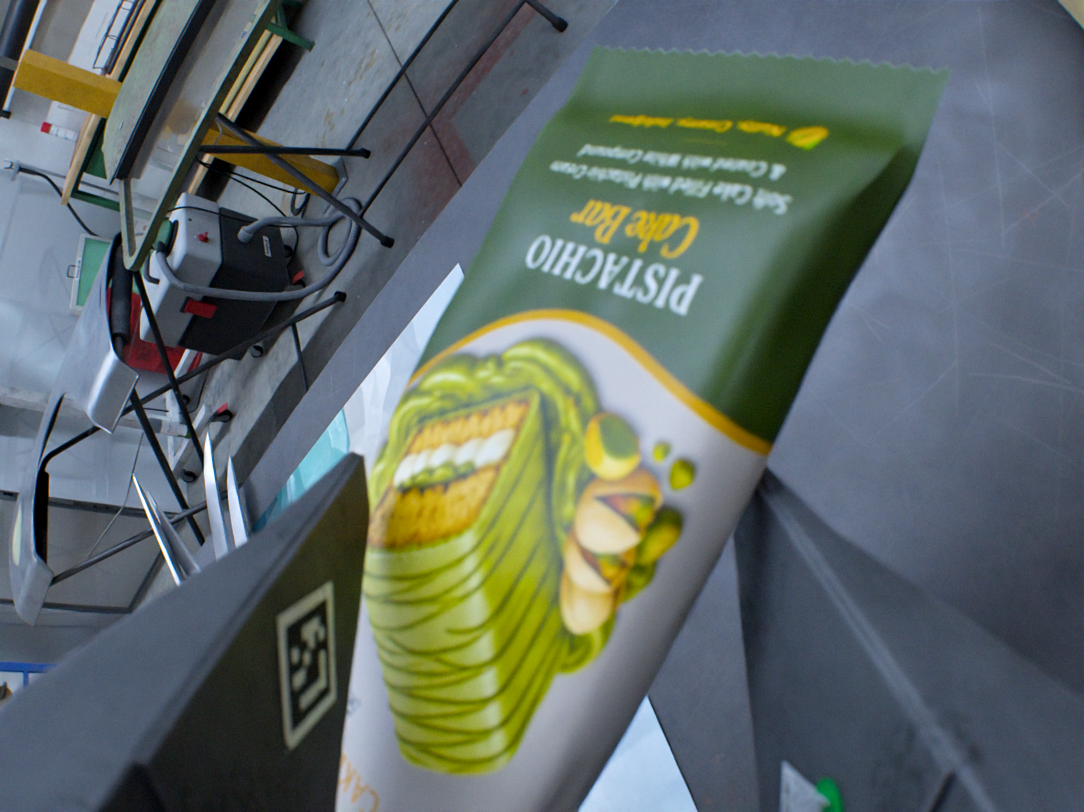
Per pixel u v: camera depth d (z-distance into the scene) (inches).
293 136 121.48
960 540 7.35
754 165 3.92
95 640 2.61
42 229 137.20
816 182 3.69
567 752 3.65
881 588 3.00
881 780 2.42
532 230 4.81
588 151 4.86
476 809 3.68
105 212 155.19
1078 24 6.87
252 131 141.08
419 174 85.92
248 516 20.67
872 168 3.62
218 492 19.10
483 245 5.09
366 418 16.60
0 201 132.67
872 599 2.92
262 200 125.78
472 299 4.95
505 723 3.78
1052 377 6.86
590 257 4.44
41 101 131.05
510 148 14.62
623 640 3.67
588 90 5.43
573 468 4.05
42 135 137.32
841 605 2.93
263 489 20.18
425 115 88.05
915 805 2.15
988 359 7.44
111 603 139.08
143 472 121.44
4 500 101.79
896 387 8.23
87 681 2.37
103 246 144.68
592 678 3.66
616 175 4.55
